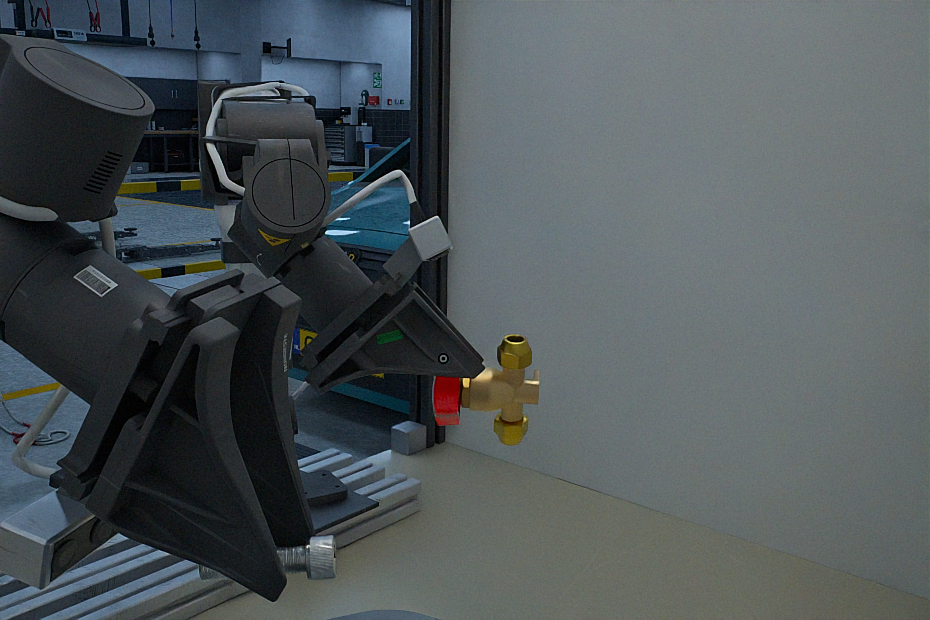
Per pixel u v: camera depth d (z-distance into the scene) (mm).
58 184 355
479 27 1189
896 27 864
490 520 1091
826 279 944
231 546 373
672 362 1078
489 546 1025
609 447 1157
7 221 373
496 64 1181
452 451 1311
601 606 903
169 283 6806
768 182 969
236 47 18276
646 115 1051
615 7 1055
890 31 868
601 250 1119
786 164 953
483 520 1090
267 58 20673
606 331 1133
